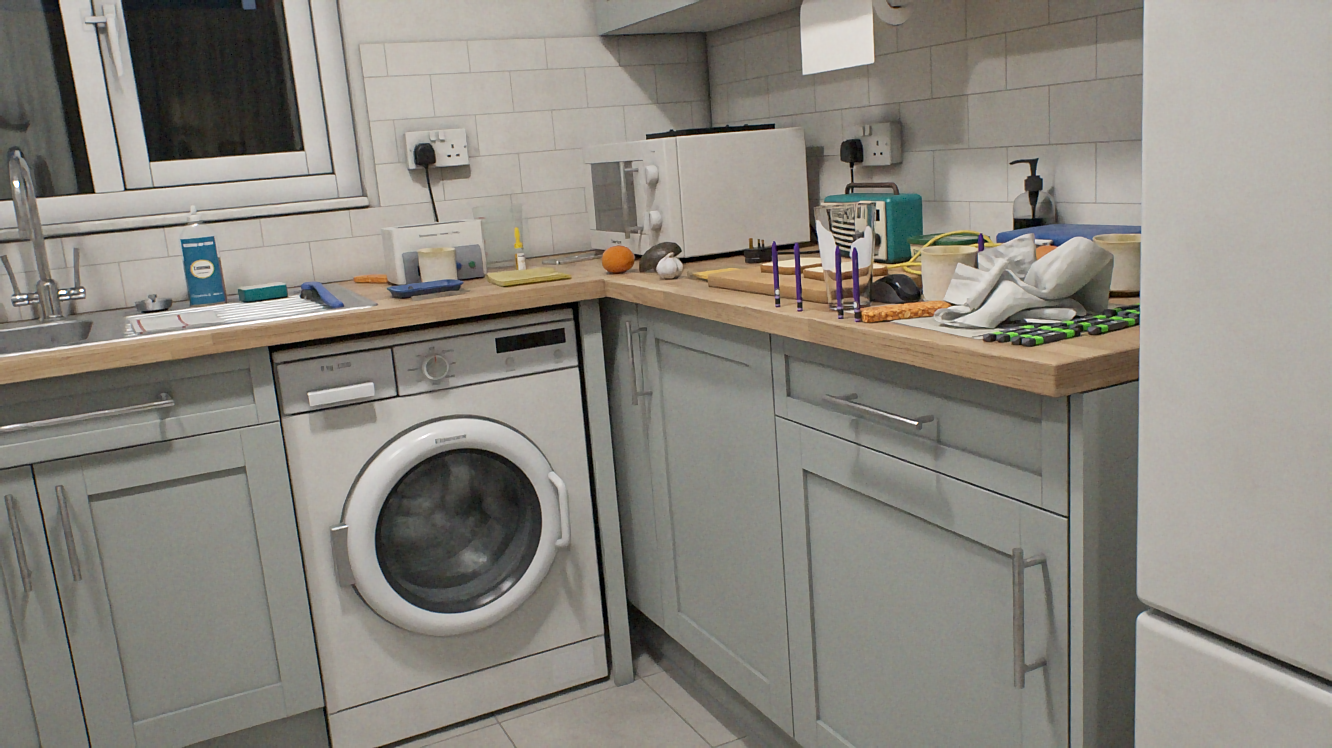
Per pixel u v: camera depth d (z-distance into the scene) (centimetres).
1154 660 101.9
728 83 274.7
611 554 226.8
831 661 166.1
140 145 233.6
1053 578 118.5
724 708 217.9
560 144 267.9
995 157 193.9
